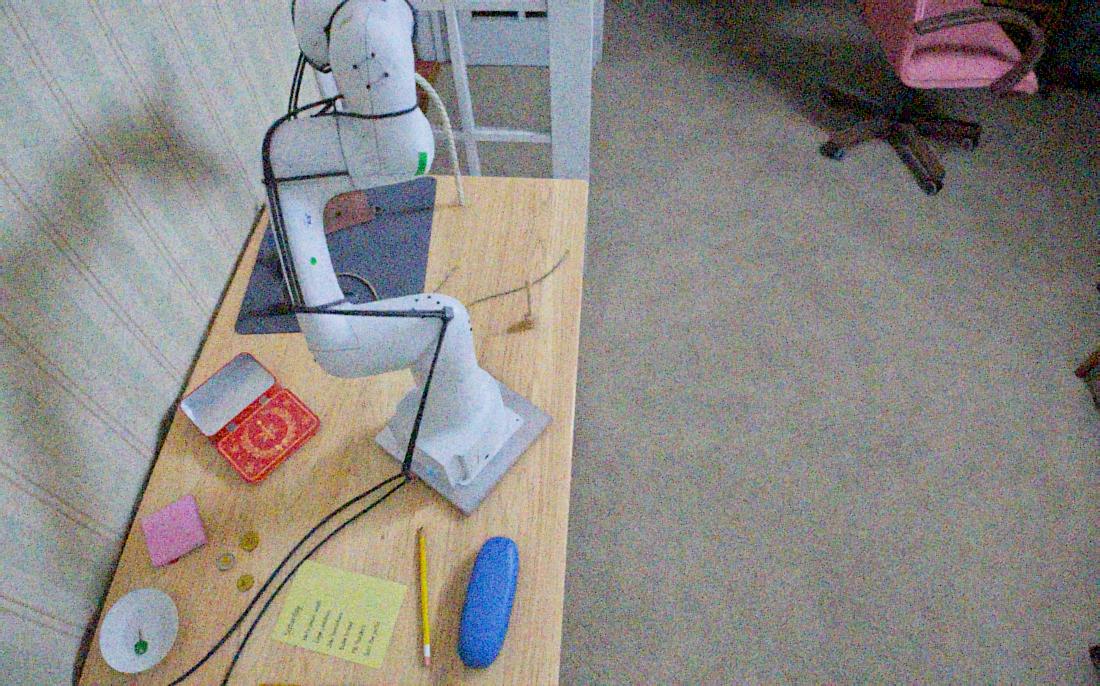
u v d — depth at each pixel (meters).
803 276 2.075
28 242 0.678
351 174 0.627
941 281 2.063
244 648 0.769
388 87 0.581
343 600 0.803
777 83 2.667
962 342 1.928
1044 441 1.738
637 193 2.294
